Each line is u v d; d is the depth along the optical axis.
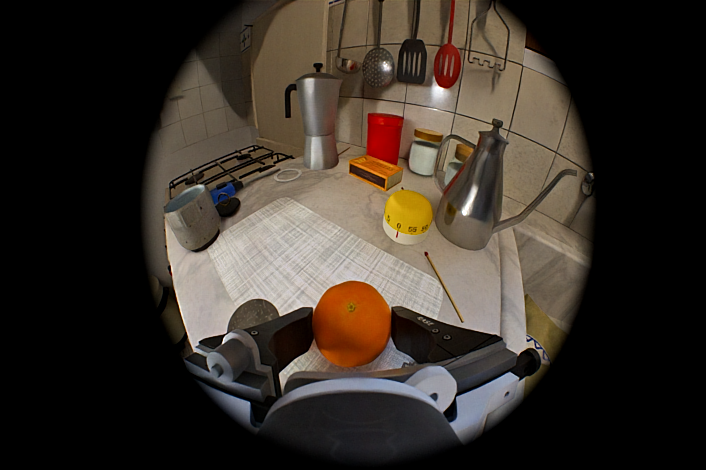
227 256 0.186
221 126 0.848
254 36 0.540
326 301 0.114
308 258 0.203
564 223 0.304
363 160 0.398
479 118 0.358
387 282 0.186
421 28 0.325
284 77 0.552
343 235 0.240
